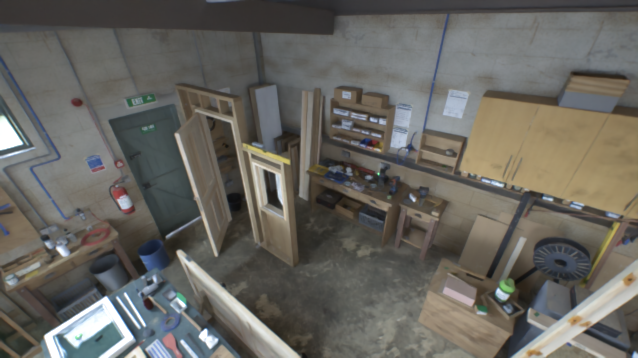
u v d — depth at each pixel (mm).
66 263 2837
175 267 3773
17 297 2939
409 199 3639
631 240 2465
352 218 4251
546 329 2060
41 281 2755
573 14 2158
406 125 3478
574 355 1919
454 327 2727
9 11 1342
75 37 2653
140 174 3681
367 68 3472
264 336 2162
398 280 3515
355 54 3490
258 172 3283
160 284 2541
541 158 2466
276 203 5018
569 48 2258
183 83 3595
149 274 2643
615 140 2105
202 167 3495
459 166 3287
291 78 4361
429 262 3758
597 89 2068
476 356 2714
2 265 2735
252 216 3827
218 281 3559
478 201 3330
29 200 2767
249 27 2464
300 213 4750
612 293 1485
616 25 2044
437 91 3066
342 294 3357
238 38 4081
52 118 2709
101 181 3238
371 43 3296
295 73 4262
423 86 3138
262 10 2515
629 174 2140
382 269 3673
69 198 3036
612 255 2687
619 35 2056
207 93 3134
